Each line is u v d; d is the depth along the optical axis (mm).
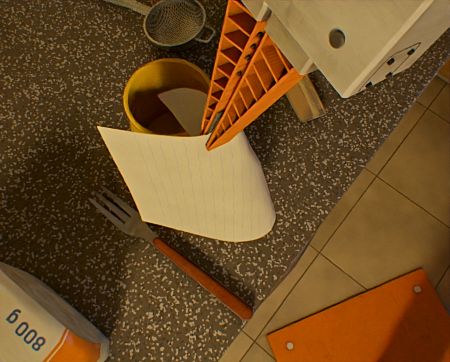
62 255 452
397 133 1536
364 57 151
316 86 531
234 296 428
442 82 1614
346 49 155
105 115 509
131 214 465
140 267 449
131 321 431
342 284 1348
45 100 514
